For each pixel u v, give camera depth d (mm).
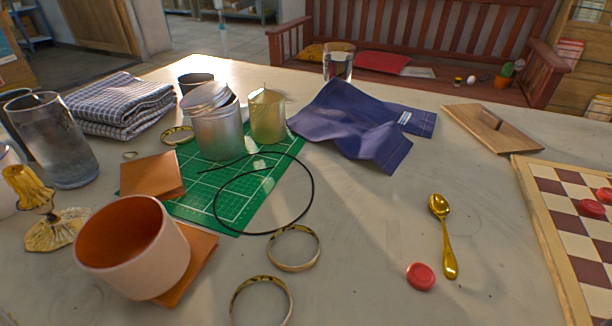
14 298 288
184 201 406
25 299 288
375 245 351
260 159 490
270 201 412
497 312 285
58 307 283
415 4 1974
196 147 518
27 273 313
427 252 343
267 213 393
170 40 3581
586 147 535
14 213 382
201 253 316
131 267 230
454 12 1962
